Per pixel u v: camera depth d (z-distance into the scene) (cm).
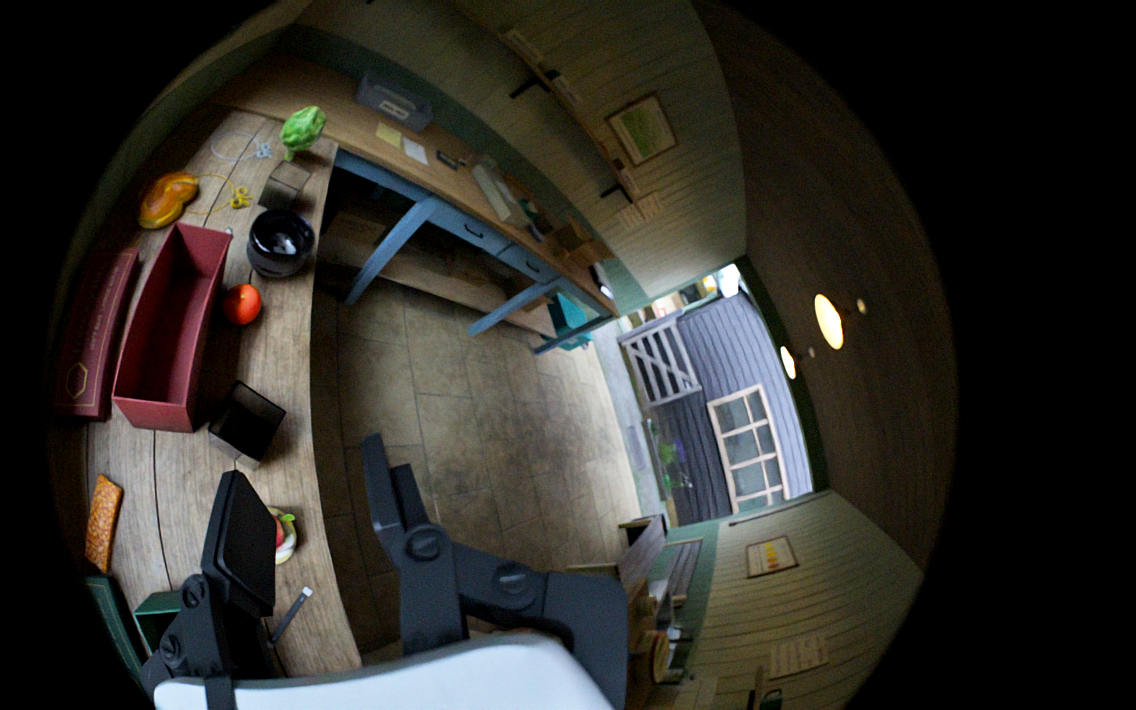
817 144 52.1
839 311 88.8
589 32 69.5
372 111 80.4
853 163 35.9
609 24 62.8
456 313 218.1
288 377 41.9
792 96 41.8
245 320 35.7
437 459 164.6
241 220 39.0
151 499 20.8
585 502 268.2
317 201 54.0
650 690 88.3
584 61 87.6
